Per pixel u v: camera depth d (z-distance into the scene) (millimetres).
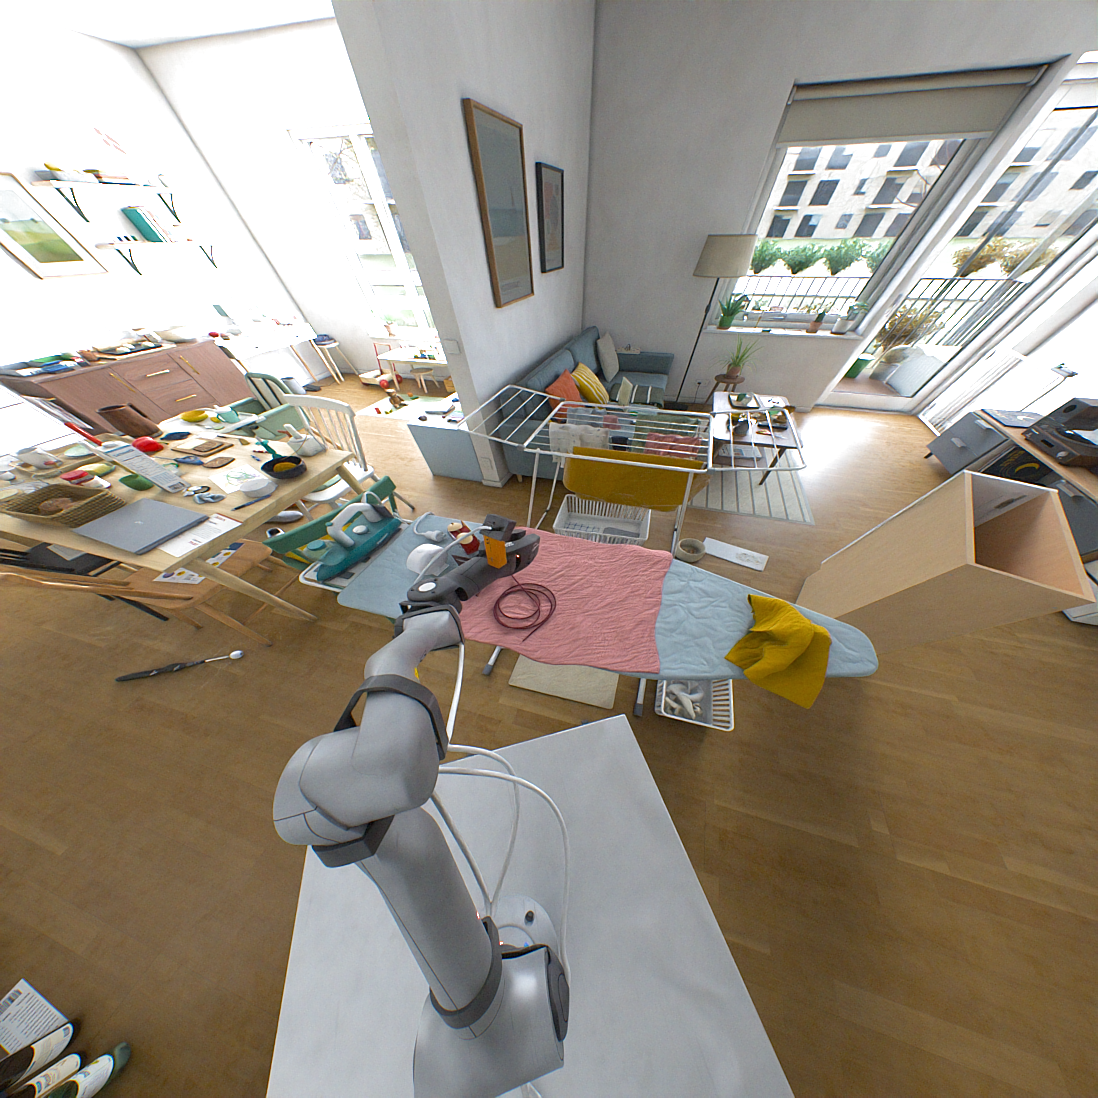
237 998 805
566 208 2083
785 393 3157
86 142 2198
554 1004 266
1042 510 975
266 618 1591
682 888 386
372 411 3360
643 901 379
